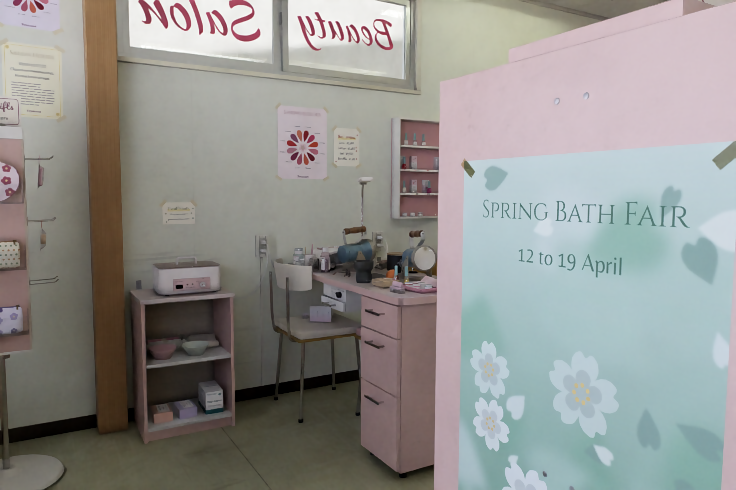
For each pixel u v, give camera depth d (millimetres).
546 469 683
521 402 714
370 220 3474
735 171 487
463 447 817
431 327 2289
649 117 553
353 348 3480
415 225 3644
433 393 2319
